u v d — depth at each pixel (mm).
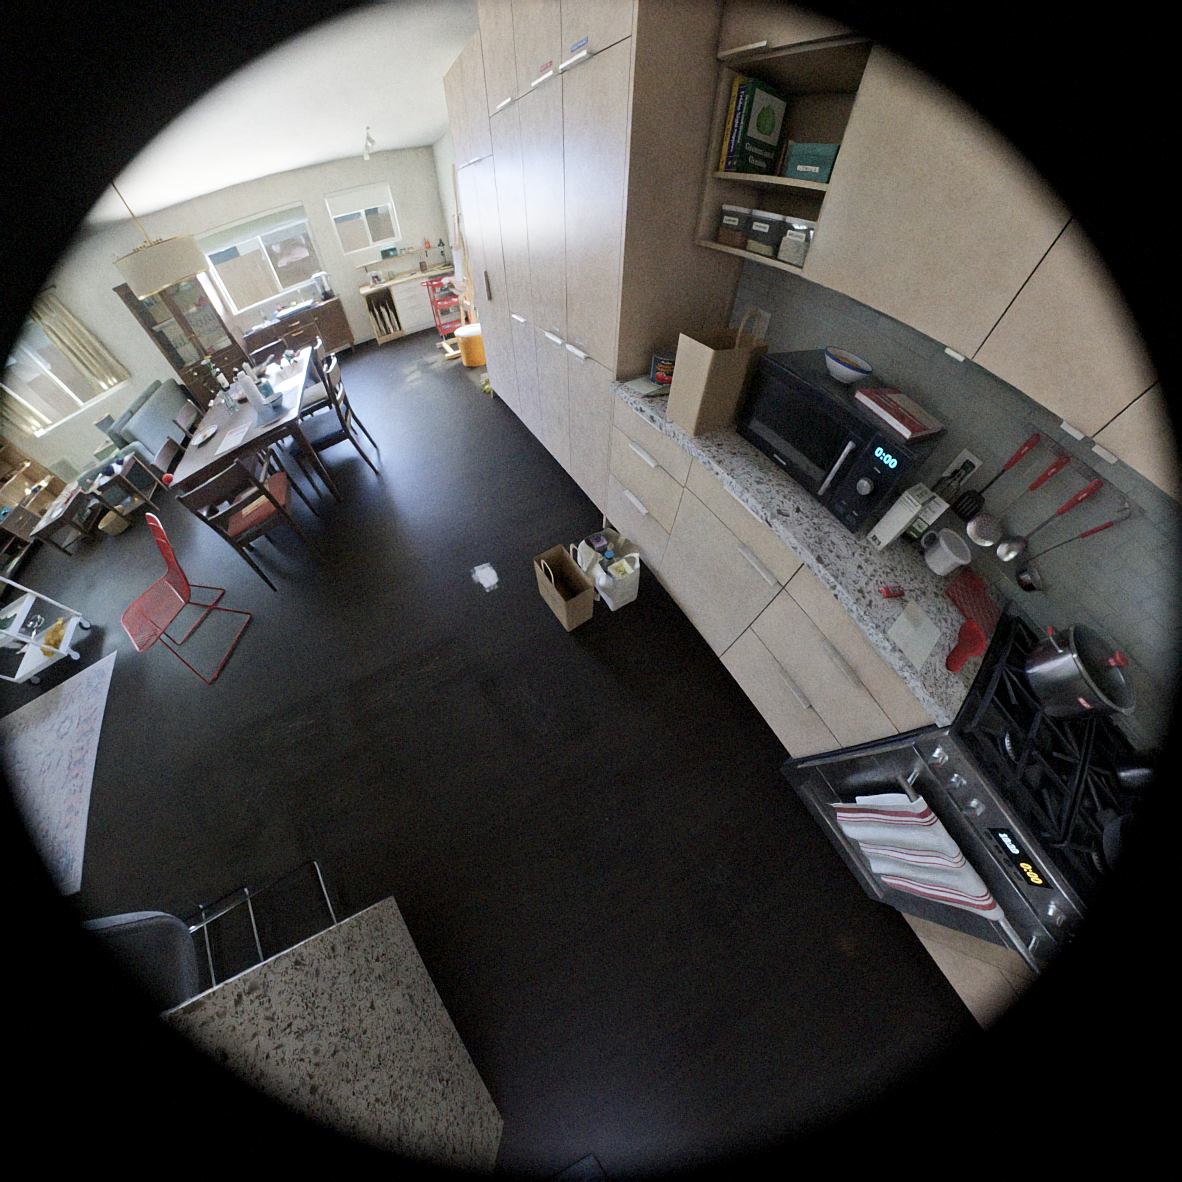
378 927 803
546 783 1291
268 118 1036
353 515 2105
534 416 2188
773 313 1053
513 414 2694
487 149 1035
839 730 922
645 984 832
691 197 753
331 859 1038
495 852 1127
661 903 1012
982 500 677
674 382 991
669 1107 565
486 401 2833
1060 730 486
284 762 1244
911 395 775
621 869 1096
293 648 1574
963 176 288
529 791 1271
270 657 1535
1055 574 559
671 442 1147
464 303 3198
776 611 1030
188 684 1396
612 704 1477
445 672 1546
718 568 1224
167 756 1156
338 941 630
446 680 1525
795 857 1066
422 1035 603
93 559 1946
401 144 2299
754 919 944
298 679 1481
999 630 646
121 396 2502
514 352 1979
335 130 1510
